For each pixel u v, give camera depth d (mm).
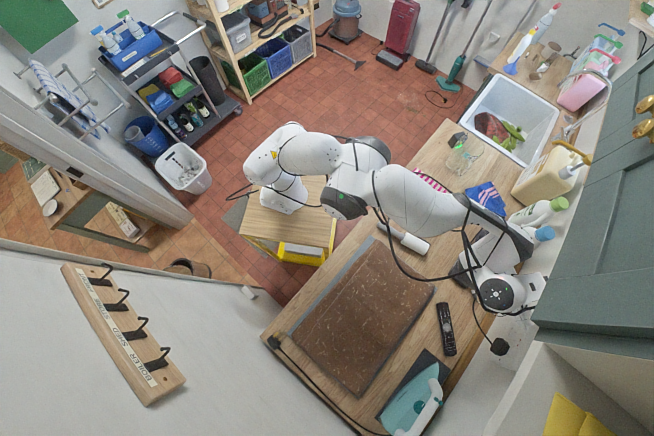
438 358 768
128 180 1251
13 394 168
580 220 310
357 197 476
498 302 446
